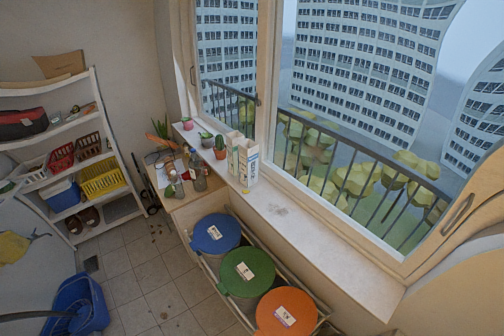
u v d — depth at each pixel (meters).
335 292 0.791
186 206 1.165
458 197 0.346
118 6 1.128
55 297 0.925
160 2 1.194
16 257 0.781
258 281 0.928
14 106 0.970
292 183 0.900
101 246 1.590
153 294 1.316
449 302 0.350
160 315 1.178
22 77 0.938
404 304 0.476
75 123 1.121
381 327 0.592
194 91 1.527
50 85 0.865
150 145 2.016
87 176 1.651
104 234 1.714
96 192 1.488
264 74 0.777
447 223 0.384
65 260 1.206
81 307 0.953
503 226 0.273
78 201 1.408
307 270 0.918
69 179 1.313
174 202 1.138
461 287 0.320
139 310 1.170
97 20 1.077
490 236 0.281
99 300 1.048
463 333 0.353
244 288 0.895
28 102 1.003
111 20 1.161
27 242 0.852
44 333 0.812
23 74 0.935
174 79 1.454
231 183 1.005
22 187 0.979
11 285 0.794
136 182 2.091
